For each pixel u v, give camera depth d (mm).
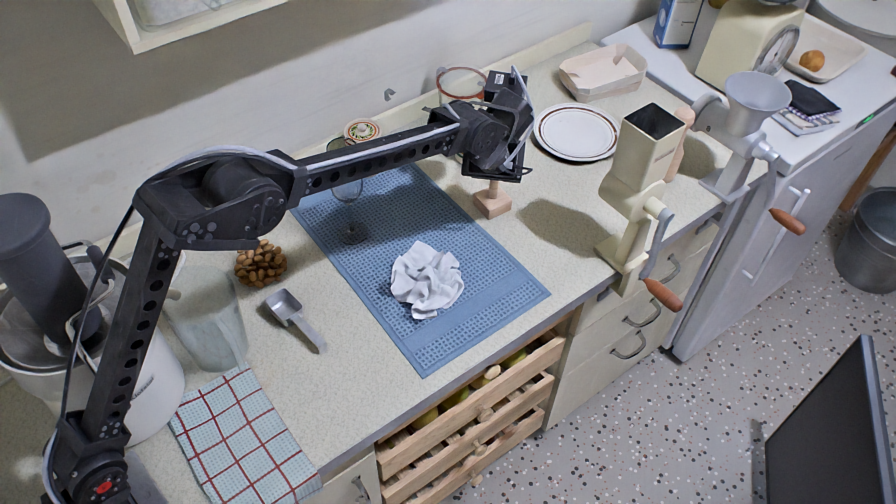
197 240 697
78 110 1053
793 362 2117
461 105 1024
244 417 1054
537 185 1391
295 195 800
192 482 991
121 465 838
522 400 1595
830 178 1715
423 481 1524
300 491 992
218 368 1112
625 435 1957
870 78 1636
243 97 1224
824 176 1664
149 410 987
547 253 1275
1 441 1028
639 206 1132
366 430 1045
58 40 970
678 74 1639
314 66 1277
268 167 771
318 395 1082
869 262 2199
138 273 721
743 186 1379
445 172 1413
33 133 1032
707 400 2030
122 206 1213
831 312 2240
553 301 1204
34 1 919
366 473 1268
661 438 1952
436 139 955
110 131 1108
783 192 1527
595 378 1829
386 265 1249
